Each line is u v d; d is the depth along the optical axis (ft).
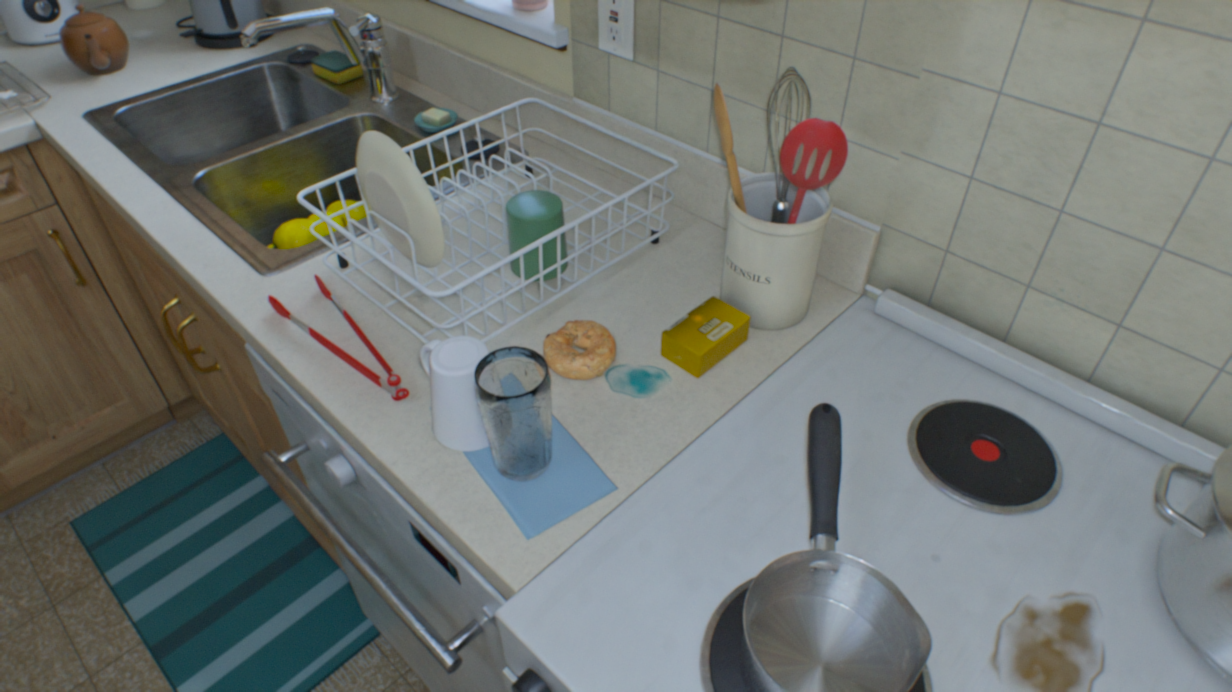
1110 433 2.769
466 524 2.497
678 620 2.236
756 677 1.946
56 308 5.488
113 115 4.798
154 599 5.521
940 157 2.849
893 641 2.078
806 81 3.094
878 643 2.134
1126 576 2.331
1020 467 2.621
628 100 3.867
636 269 3.542
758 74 3.241
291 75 5.404
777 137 3.085
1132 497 2.554
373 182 3.188
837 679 2.059
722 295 3.283
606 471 2.660
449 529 2.501
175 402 6.526
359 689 5.055
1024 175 2.661
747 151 3.487
